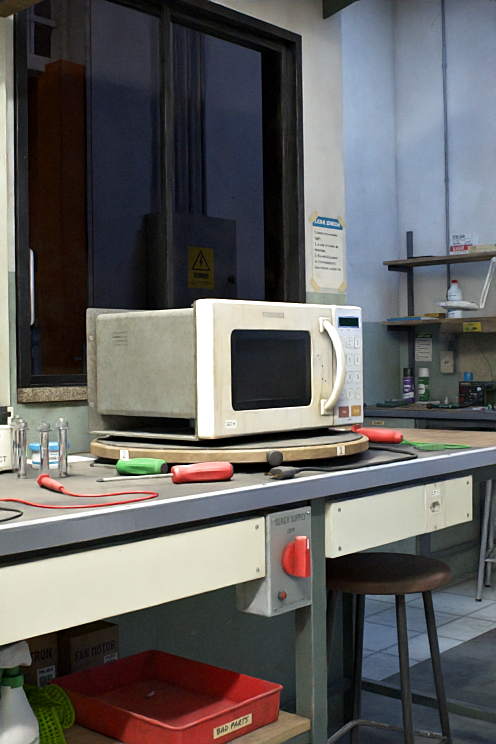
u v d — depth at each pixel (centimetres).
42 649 178.1
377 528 176.0
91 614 126.9
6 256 200.4
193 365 172.5
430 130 519.1
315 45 282.8
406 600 435.4
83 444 218.5
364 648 363.7
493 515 452.4
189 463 168.5
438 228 516.9
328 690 276.3
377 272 519.0
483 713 255.7
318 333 189.3
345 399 195.7
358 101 507.3
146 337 180.8
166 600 136.9
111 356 187.8
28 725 132.9
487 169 496.6
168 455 169.4
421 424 450.6
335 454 175.5
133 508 130.5
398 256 534.3
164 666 183.6
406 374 514.8
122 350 185.5
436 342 519.0
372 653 357.3
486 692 312.2
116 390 186.9
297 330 184.8
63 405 214.4
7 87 203.6
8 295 203.8
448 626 391.3
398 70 532.0
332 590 214.4
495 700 304.5
